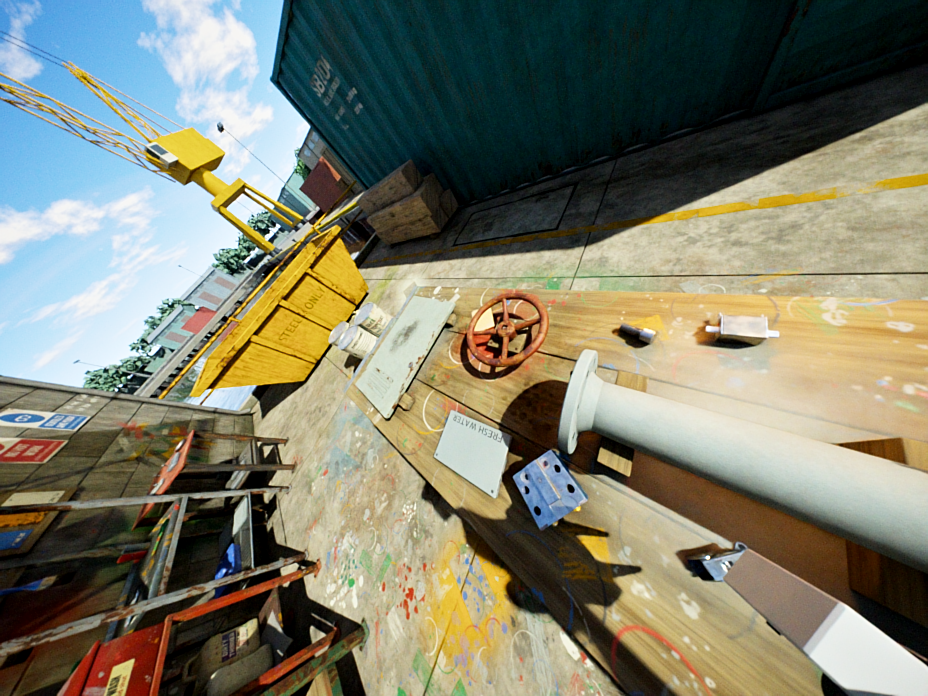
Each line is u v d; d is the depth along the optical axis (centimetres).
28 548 119.9
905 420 25.9
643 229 140.2
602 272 140.3
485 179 269.3
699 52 132.7
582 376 29.9
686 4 120.5
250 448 214.0
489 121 211.4
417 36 183.0
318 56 231.8
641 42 138.5
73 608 110.0
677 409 27.0
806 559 24.8
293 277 264.4
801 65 118.7
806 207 100.1
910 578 18.9
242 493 175.2
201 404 329.3
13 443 163.3
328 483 177.9
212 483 210.2
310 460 207.2
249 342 247.9
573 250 163.3
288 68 256.0
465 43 172.0
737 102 142.1
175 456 171.1
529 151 218.9
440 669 87.6
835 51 111.7
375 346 104.3
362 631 108.3
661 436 26.3
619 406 29.7
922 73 102.3
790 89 125.2
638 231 141.4
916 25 99.4
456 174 281.3
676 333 42.4
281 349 268.6
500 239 224.6
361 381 86.4
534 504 36.7
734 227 112.1
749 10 114.8
